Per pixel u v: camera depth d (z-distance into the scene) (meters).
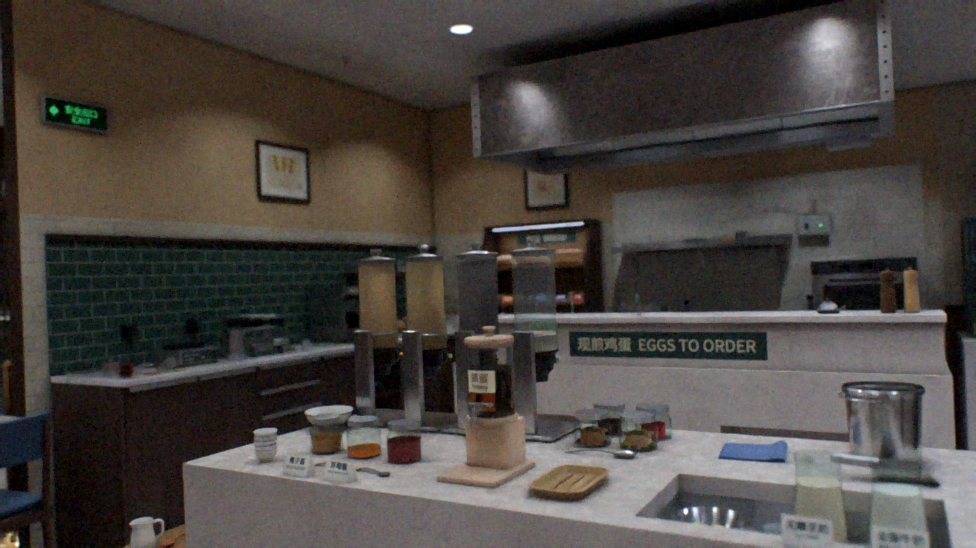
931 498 1.365
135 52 4.209
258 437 1.835
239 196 4.835
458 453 1.860
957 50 4.045
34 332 3.660
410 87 6.004
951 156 4.776
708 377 3.101
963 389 4.310
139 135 4.211
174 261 4.370
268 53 4.986
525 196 6.322
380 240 6.133
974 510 1.289
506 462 1.631
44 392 3.692
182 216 4.444
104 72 4.039
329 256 5.561
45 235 3.719
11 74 3.640
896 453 1.567
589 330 3.402
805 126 3.628
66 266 3.802
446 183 6.756
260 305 4.943
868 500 1.417
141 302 4.170
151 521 2.130
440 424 2.162
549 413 3.478
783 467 1.613
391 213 6.281
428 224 6.769
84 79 3.937
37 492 3.643
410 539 1.512
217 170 4.686
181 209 4.439
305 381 4.483
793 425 2.935
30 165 3.674
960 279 4.760
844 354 2.866
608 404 1.998
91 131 3.960
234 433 3.997
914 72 4.480
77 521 3.609
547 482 1.543
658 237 5.758
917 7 3.335
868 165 5.018
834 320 2.855
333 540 1.618
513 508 1.400
